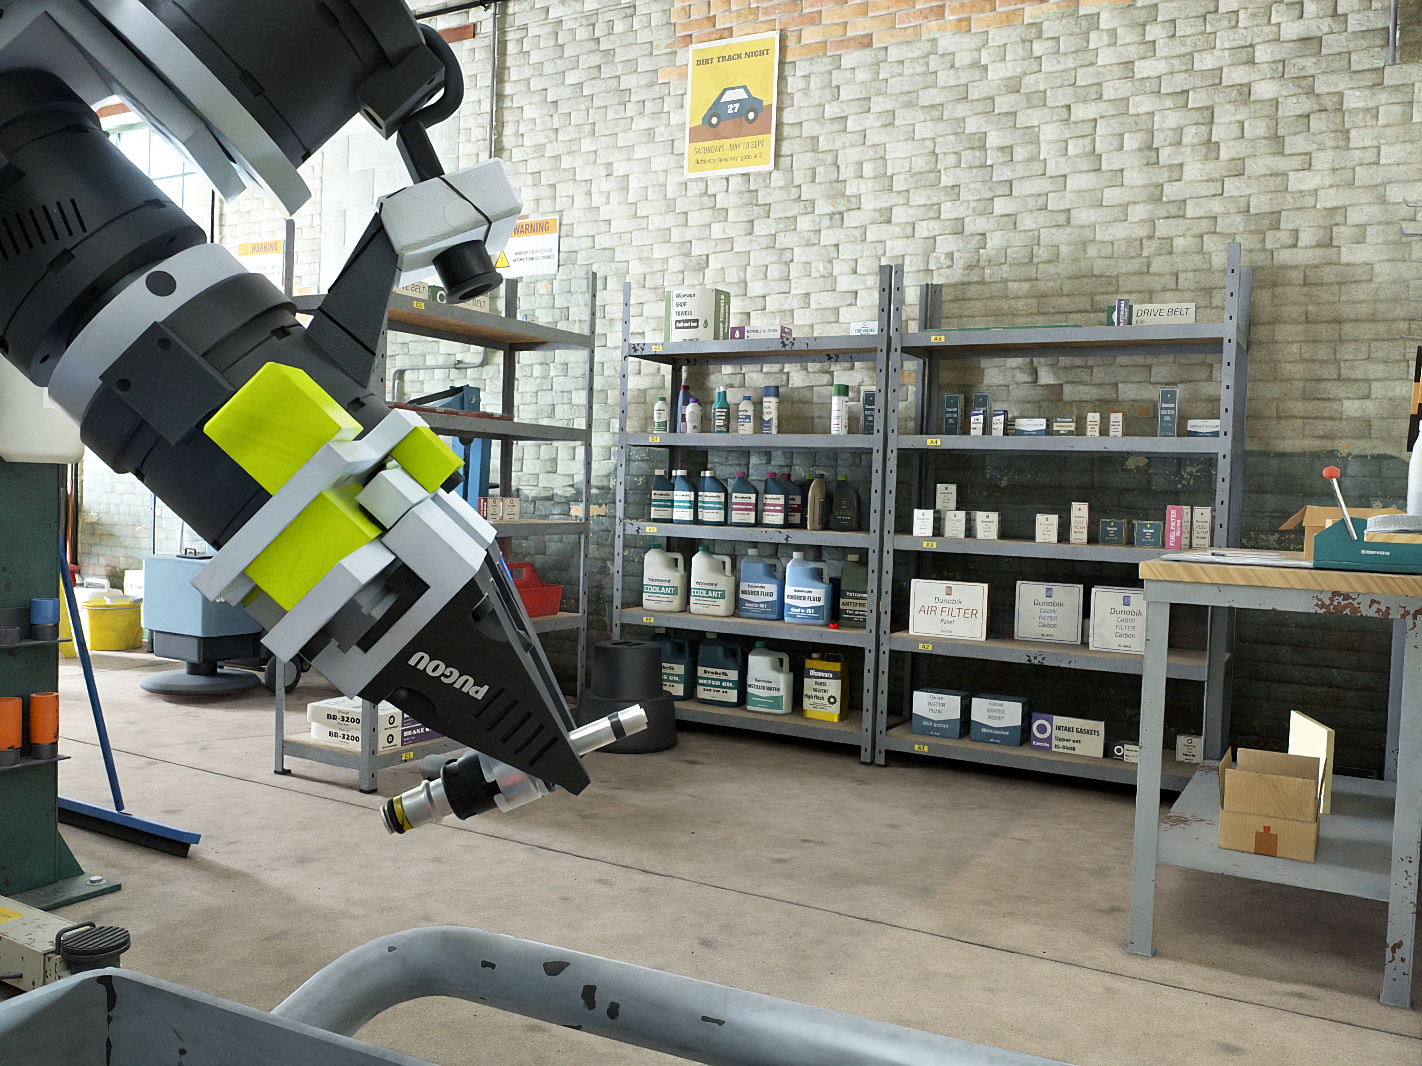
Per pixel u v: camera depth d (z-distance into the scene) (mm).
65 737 4467
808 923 2814
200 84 268
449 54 318
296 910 2776
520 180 5856
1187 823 2990
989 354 4690
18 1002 324
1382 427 4031
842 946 2676
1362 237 4052
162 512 7273
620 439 5030
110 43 270
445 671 269
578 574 5715
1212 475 4307
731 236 5278
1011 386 4667
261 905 2799
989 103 4689
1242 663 4264
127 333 271
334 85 294
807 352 5010
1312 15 4114
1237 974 2576
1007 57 4652
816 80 5060
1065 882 3176
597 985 356
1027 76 4614
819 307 5071
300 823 3478
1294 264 4159
